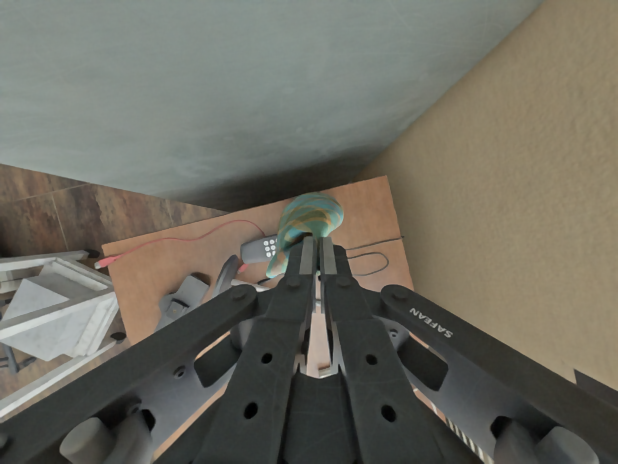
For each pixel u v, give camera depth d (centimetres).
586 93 21.5
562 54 22.5
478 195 37.1
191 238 43.9
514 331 36.8
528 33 24.9
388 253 46.8
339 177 85.7
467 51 25.8
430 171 47.8
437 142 43.5
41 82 16.3
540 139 26.3
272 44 18.1
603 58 19.9
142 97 20.2
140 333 43.4
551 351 31.5
